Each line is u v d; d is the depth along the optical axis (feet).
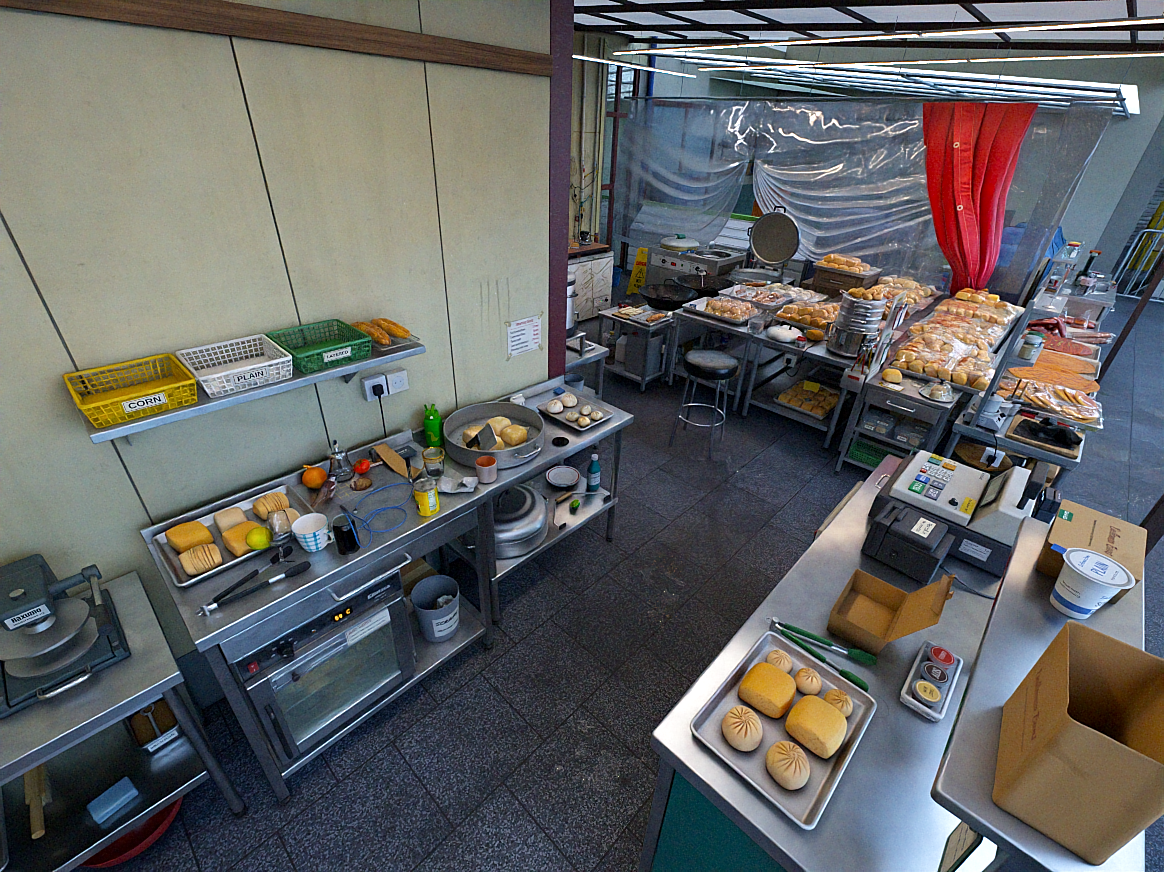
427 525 5.645
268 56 4.645
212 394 4.668
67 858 4.449
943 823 3.203
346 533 5.012
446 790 5.908
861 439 11.988
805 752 3.528
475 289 7.192
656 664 7.412
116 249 4.399
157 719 5.328
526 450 6.887
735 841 3.373
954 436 9.809
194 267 4.830
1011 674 2.736
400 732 6.444
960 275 16.585
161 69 4.193
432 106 5.846
